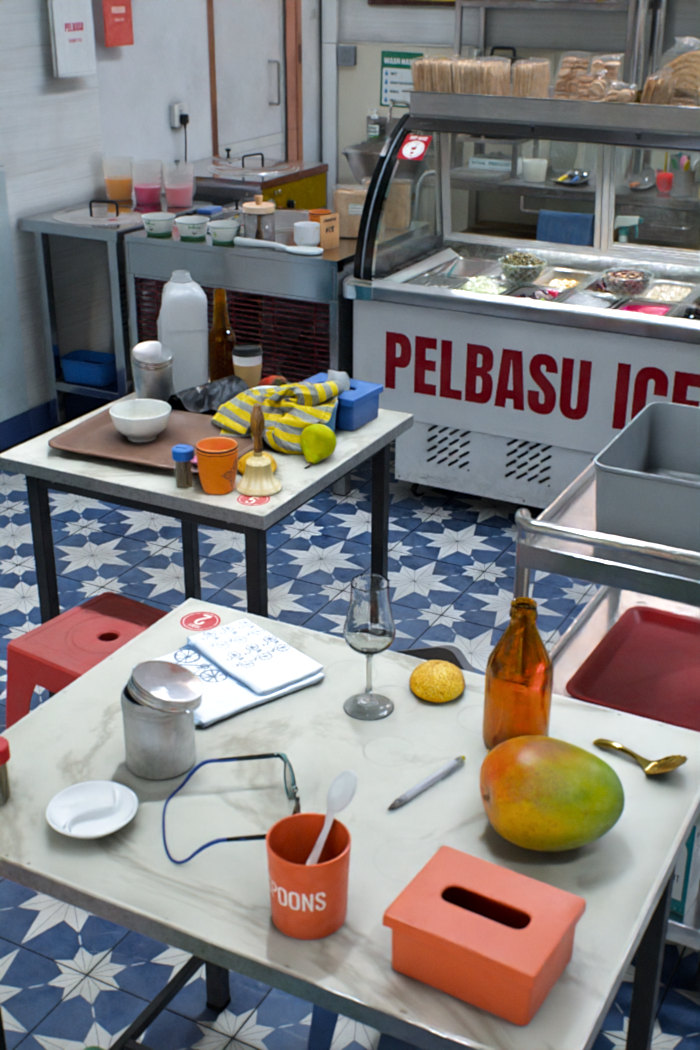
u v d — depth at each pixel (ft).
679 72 12.456
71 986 7.268
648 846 4.606
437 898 4.008
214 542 12.666
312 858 4.238
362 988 3.975
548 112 12.530
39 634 7.963
